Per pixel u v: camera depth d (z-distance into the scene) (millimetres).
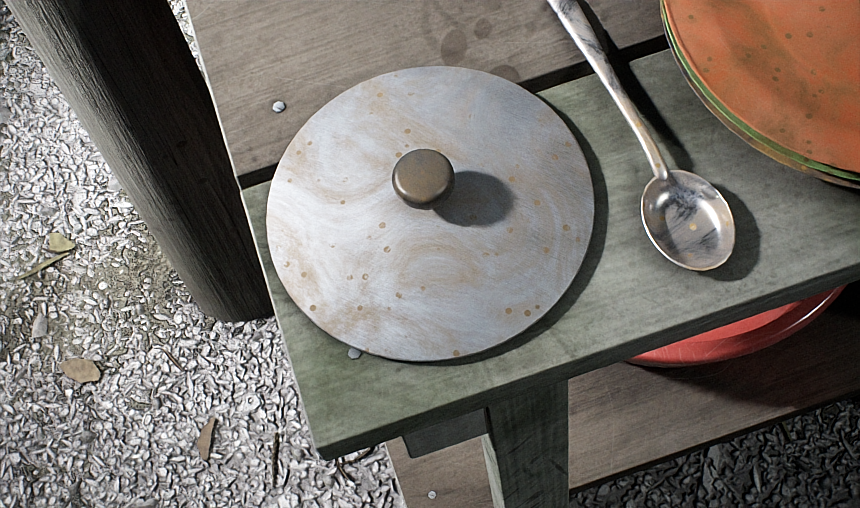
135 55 968
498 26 745
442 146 699
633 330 663
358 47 748
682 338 682
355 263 678
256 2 768
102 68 967
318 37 754
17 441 1368
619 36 735
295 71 745
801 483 1277
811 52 692
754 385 1120
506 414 721
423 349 661
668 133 708
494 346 660
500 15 748
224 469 1335
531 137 702
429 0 757
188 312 1411
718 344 1015
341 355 672
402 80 726
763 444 1296
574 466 1105
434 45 744
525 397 707
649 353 1018
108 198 1478
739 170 695
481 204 682
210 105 1105
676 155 702
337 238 685
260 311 1392
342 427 656
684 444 1104
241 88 744
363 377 666
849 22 698
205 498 1324
